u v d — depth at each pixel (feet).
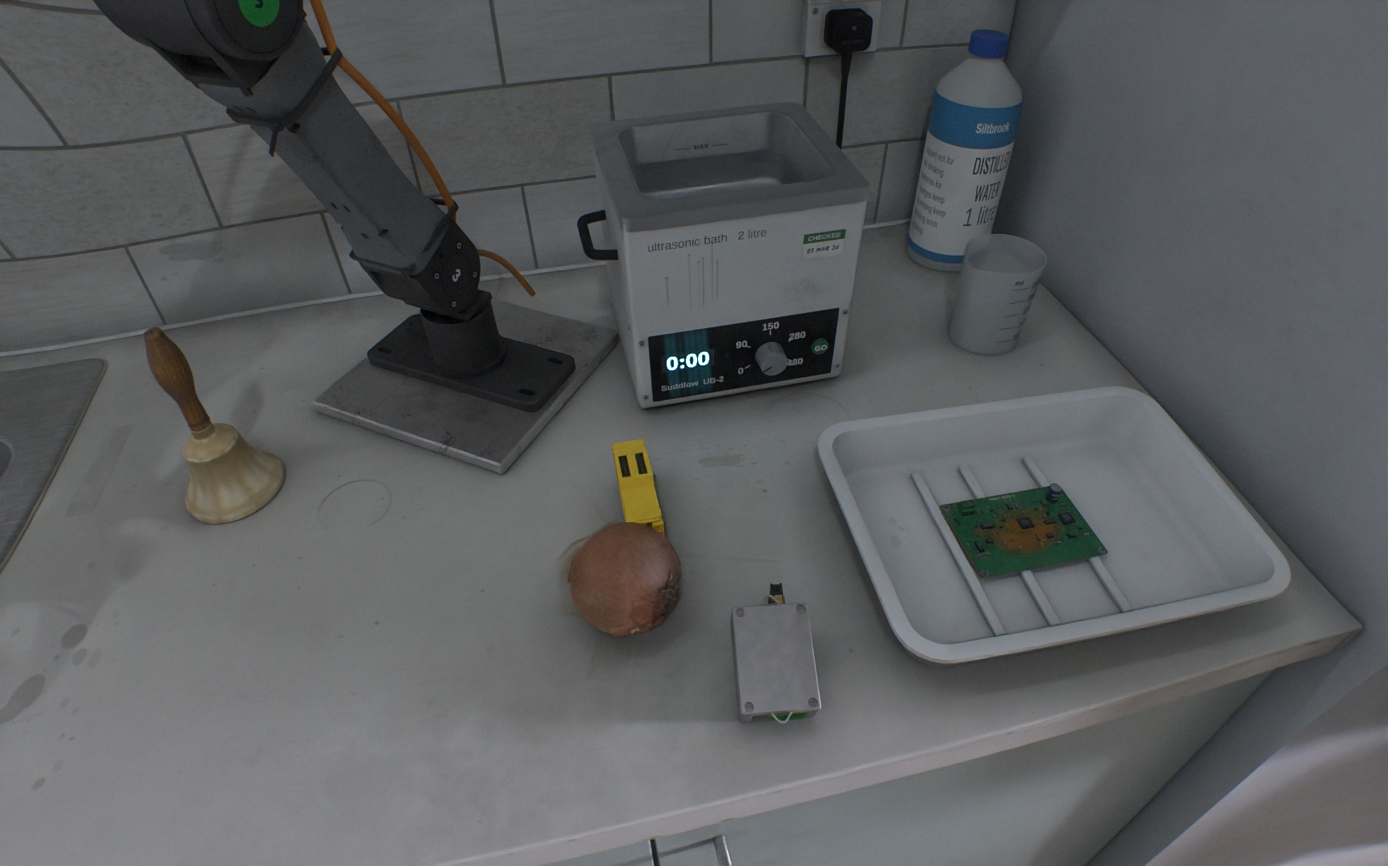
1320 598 1.792
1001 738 1.613
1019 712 1.618
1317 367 1.750
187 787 1.515
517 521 2.011
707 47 2.470
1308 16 1.647
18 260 2.397
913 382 2.385
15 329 2.538
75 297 2.512
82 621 1.801
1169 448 1.998
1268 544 1.728
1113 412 2.134
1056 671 1.683
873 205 3.006
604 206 2.243
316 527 2.009
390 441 2.235
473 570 1.902
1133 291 2.333
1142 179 2.202
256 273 2.627
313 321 2.672
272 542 1.975
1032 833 2.459
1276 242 1.798
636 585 1.605
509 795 1.514
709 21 2.421
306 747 1.583
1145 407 2.077
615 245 2.120
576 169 2.645
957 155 2.534
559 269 2.872
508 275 2.844
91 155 2.238
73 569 1.914
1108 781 2.272
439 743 1.591
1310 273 1.725
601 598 1.609
